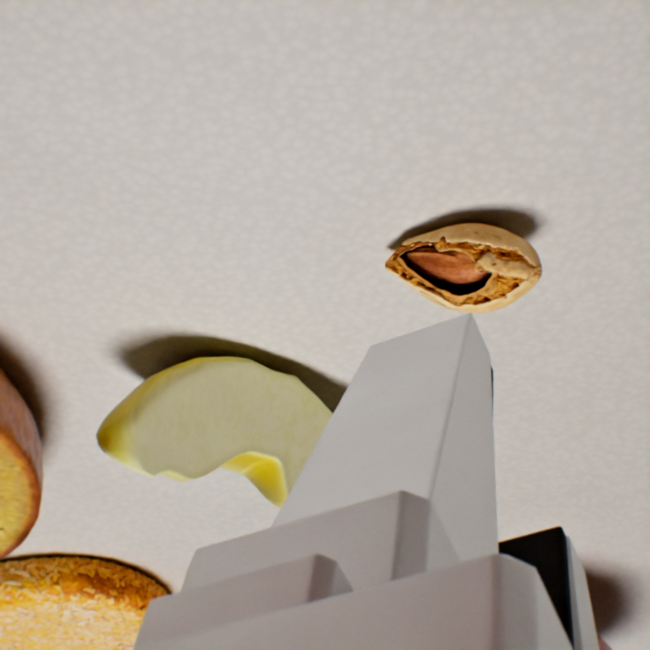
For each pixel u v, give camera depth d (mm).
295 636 64
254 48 224
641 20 219
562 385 324
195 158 249
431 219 266
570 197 260
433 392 114
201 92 233
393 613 63
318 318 297
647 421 340
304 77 230
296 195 259
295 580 70
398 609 63
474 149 247
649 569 428
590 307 294
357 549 80
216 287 286
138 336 303
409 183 256
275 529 85
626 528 399
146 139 244
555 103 236
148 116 239
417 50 225
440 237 262
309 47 224
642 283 286
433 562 79
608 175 254
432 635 60
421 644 60
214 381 300
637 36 222
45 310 294
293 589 70
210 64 227
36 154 248
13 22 218
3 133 242
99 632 438
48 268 280
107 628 435
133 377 320
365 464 103
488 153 248
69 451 354
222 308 293
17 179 254
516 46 224
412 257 268
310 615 65
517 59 226
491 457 118
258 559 83
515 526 397
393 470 100
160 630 72
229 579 73
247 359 305
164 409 294
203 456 299
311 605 66
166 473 295
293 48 224
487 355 134
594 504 384
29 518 336
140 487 374
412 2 215
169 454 294
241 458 311
